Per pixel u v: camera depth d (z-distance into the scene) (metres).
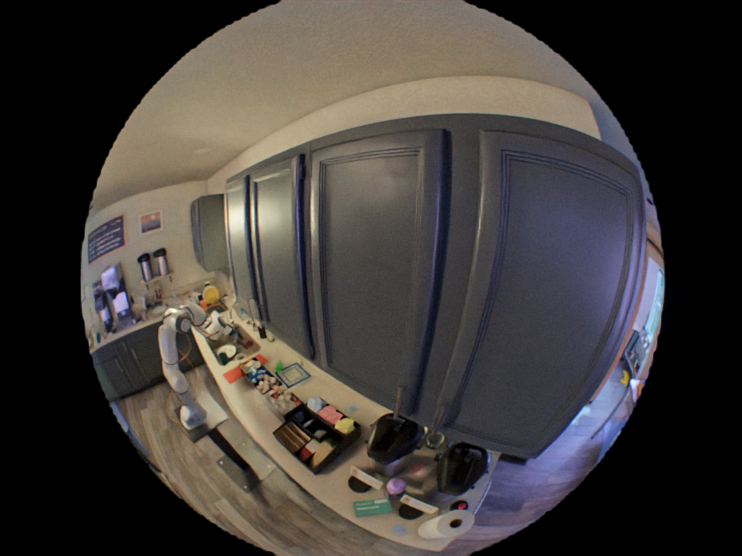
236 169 1.509
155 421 1.023
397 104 0.619
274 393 0.944
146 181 1.082
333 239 0.529
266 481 1.042
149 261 1.668
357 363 0.600
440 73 0.461
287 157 0.581
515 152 0.245
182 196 1.984
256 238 0.779
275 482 1.060
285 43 0.272
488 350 0.363
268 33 0.195
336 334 0.620
